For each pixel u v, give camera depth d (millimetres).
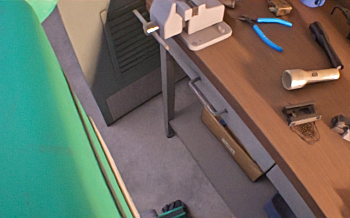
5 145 83
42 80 102
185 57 747
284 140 501
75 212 75
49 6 226
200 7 528
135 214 180
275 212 954
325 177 456
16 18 124
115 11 947
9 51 108
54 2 227
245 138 647
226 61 607
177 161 1414
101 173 123
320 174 460
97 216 77
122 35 1073
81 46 970
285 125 518
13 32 116
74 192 79
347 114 531
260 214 1069
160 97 1629
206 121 1271
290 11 720
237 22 682
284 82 567
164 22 565
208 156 1219
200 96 691
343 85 575
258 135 531
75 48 957
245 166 1136
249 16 697
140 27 1107
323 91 564
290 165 473
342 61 618
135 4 982
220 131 1187
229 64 602
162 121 1542
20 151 82
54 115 94
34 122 89
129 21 1030
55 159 83
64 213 73
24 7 132
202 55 616
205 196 1312
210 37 629
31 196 74
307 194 449
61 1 769
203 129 1293
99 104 1313
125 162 1410
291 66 602
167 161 1414
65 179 80
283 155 484
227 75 585
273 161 570
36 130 88
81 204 77
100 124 1531
